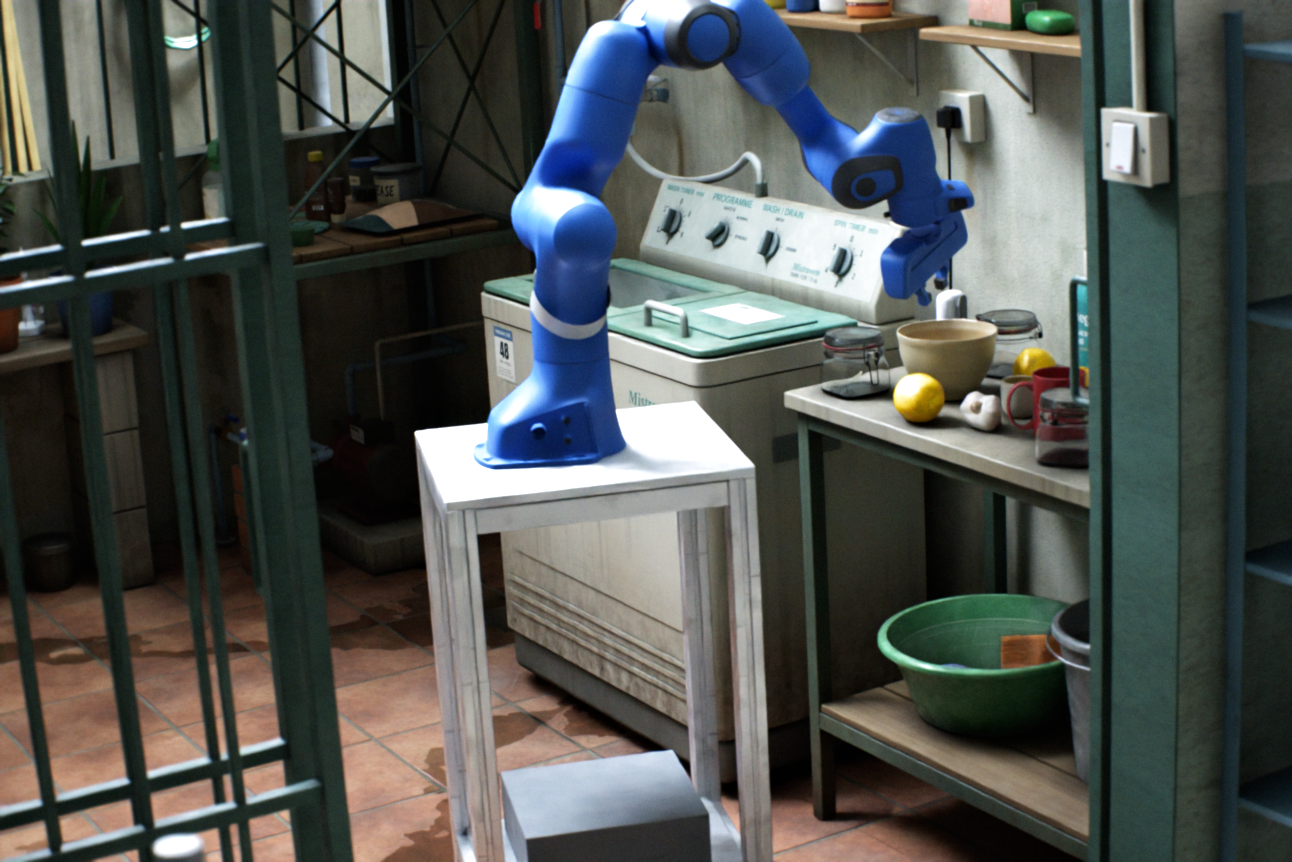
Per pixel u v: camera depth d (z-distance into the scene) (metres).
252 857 2.401
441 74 5.854
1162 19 2.765
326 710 2.406
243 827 2.389
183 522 2.393
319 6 7.480
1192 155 2.811
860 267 4.233
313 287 5.986
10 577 2.208
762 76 3.489
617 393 4.256
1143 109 2.812
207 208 5.444
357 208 5.709
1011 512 4.238
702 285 4.507
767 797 3.529
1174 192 2.809
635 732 4.568
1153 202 2.844
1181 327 2.855
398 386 6.167
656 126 5.030
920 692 3.895
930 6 4.158
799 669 4.240
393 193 5.639
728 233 4.587
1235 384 2.885
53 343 5.414
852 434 3.829
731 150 4.800
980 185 4.138
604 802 3.648
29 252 2.256
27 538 5.609
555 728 4.611
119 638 2.279
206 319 5.851
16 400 5.631
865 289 4.205
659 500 3.381
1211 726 3.025
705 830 3.593
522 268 5.673
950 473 3.622
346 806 2.440
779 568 4.172
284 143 5.865
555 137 3.402
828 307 4.295
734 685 3.504
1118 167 2.821
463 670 3.383
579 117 3.379
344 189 5.526
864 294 4.204
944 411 3.773
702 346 4.030
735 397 4.052
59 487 5.733
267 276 2.289
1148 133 2.778
